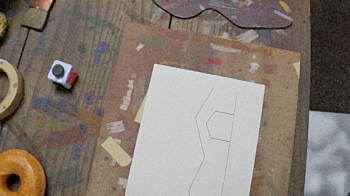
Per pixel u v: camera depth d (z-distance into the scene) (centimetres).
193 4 52.9
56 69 45.8
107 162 45.4
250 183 44.8
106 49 51.0
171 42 50.5
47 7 51.9
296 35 52.3
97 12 52.8
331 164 57.6
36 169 42.8
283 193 44.5
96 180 44.6
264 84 48.9
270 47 50.7
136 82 48.7
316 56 132.3
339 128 59.5
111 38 51.6
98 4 53.2
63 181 45.3
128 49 50.1
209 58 49.9
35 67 50.0
